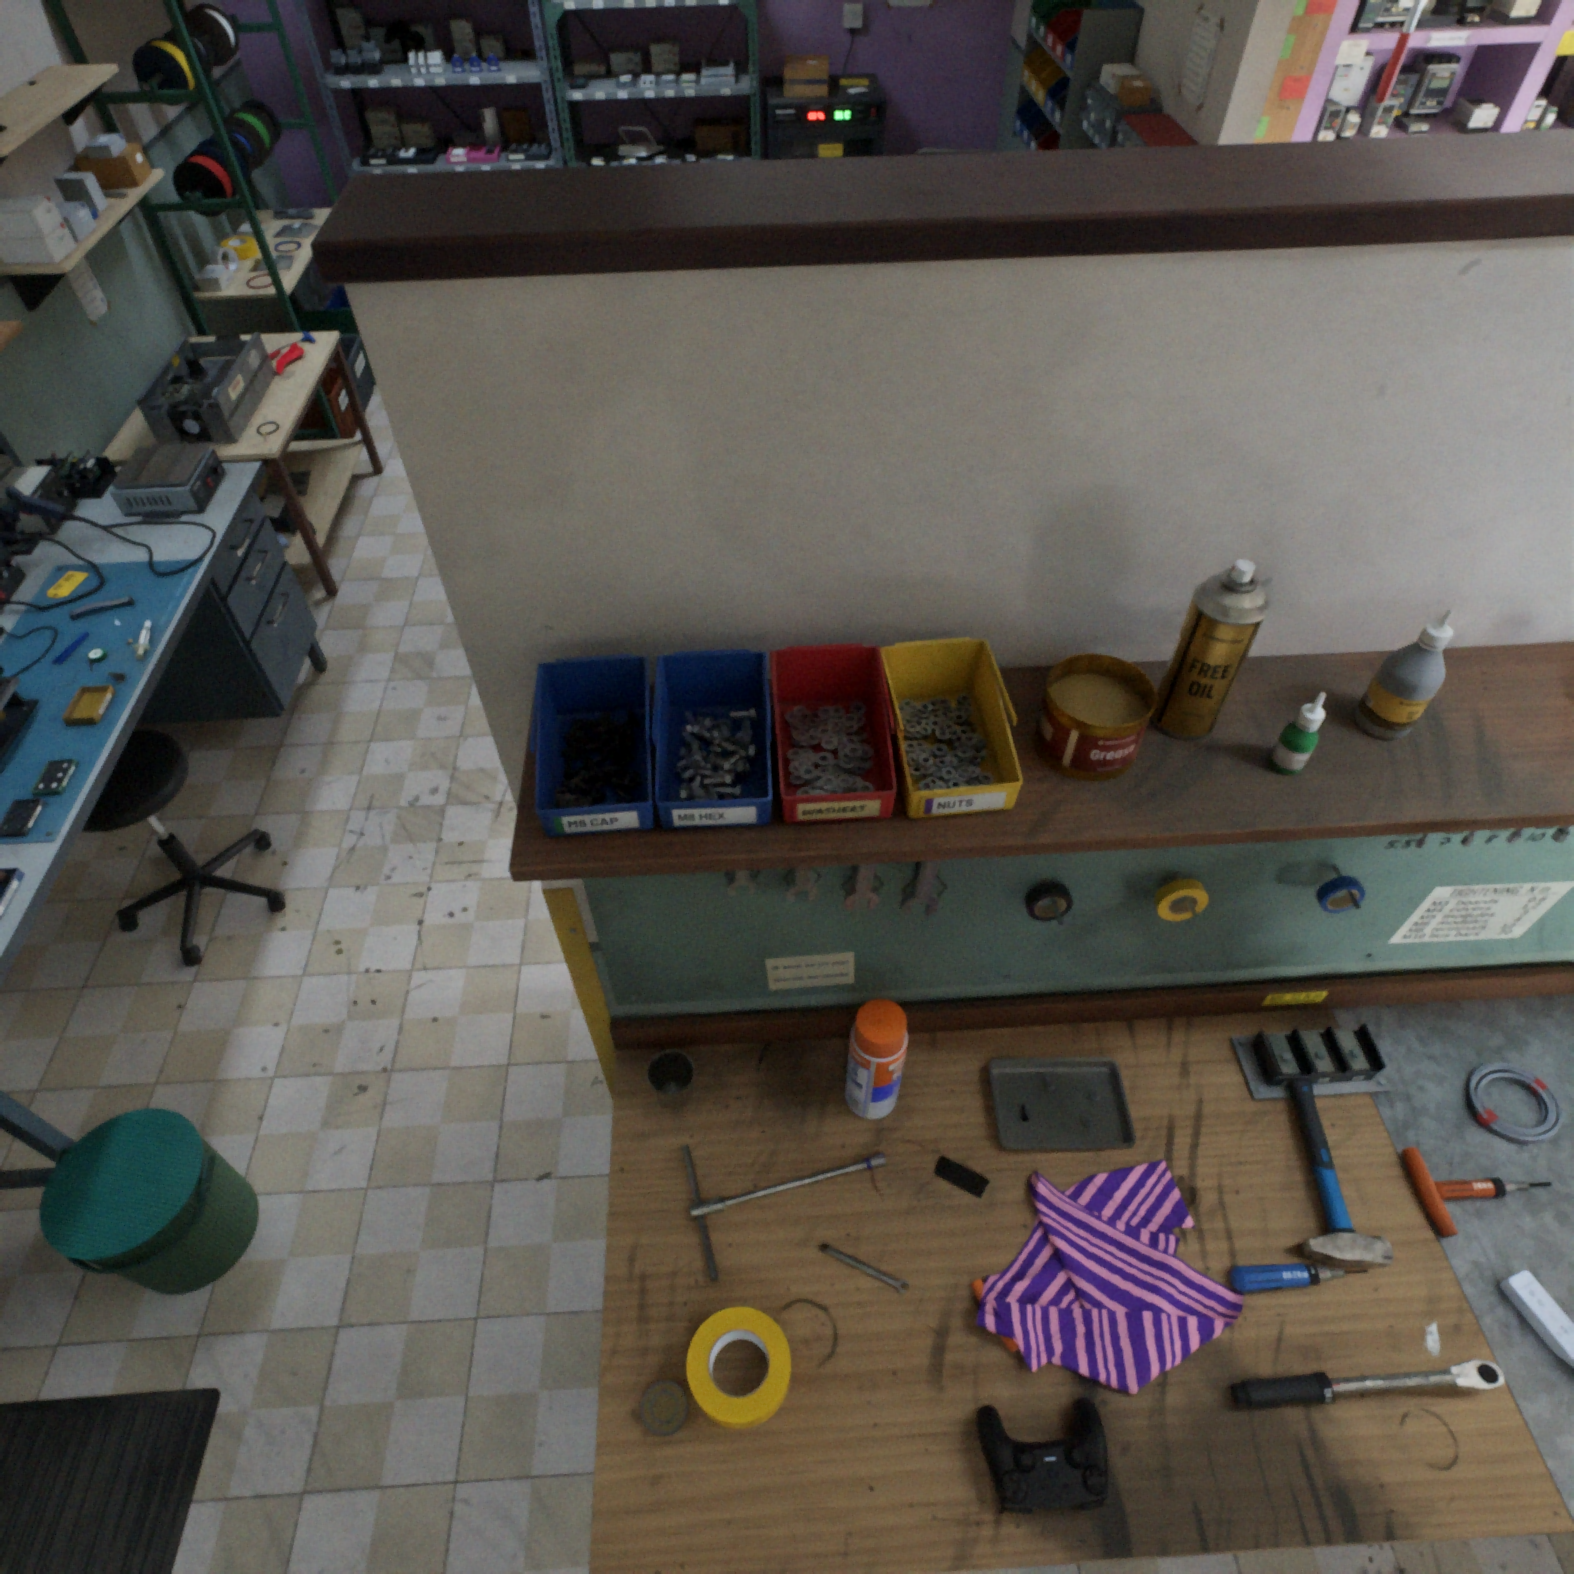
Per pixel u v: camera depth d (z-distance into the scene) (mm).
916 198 744
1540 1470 1245
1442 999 1662
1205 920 1448
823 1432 1280
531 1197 2368
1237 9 2665
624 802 950
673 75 4476
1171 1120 1544
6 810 2120
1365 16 4726
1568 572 1014
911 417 846
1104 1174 1489
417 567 3993
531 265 725
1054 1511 1223
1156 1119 1545
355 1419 2073
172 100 3488
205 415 3367
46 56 3273
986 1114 1555
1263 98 2723
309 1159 2433
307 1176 2406
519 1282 2244
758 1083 1594
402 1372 2129
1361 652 1079
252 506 3019
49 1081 2575
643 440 848
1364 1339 1341
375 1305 2216
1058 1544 1202
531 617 986
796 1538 1209
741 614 998
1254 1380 1289
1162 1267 1391
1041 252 738
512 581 951
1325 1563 1899
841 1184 1488
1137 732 924
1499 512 953
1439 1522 1212
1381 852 1342
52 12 3294
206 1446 2044
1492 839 1333
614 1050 1691
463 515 894
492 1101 2526
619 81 4452
